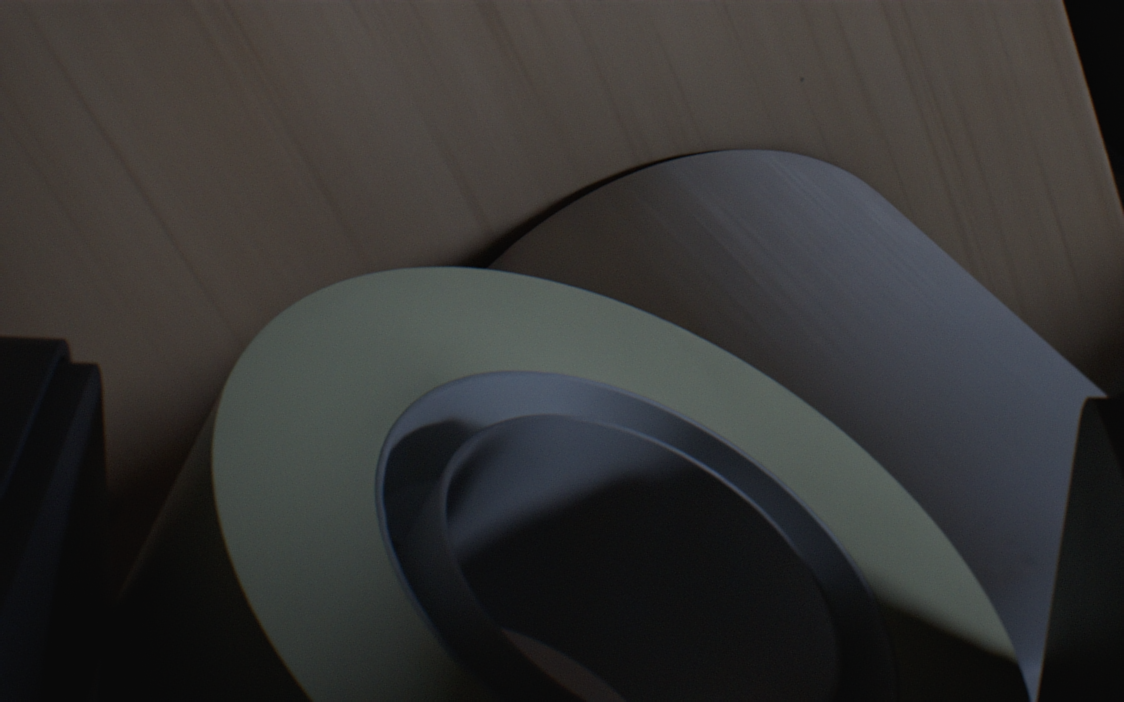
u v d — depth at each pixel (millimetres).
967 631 148
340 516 130
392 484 147
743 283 279
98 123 263
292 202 280
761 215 292
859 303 275
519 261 294
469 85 285
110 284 273
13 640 113
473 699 122
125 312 275
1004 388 262
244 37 267
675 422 154
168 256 275
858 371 263
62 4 254
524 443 147
